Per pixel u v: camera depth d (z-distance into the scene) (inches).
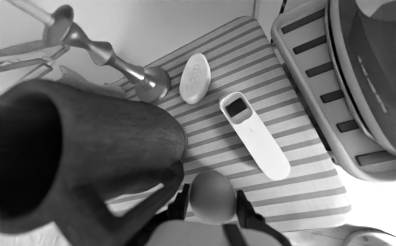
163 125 6.09
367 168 6.53
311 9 8.68
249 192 7.44
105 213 2.64
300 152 7.00
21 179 4.15
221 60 9.45
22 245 12.53
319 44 8.06
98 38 15.17
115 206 10.16
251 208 5.14
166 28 16.25
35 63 10.57
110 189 3.96
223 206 5.58
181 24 16.28
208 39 10.12
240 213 5.71
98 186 3.47
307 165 6.81
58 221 2.60
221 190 5.90
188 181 8.67
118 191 4.40
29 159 4.52
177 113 9.84
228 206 5.67
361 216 9.71
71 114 3.02
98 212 2.59
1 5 10.62
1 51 11.67
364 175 6.18
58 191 2.71
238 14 17.09
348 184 10.24
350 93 6.92
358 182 10.08
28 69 16.46
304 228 6.46
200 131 9.01
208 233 3.60
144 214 3.16
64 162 2.80
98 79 21.38
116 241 2.47
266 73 8.28
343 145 6.97
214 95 9.15
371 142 6.64
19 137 4.38
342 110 7.24
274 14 18.61
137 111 5.24
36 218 2.79
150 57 19.94
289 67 8.40
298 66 8.33
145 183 5.55
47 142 5.03
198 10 15.22
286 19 8.99
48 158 4.99
